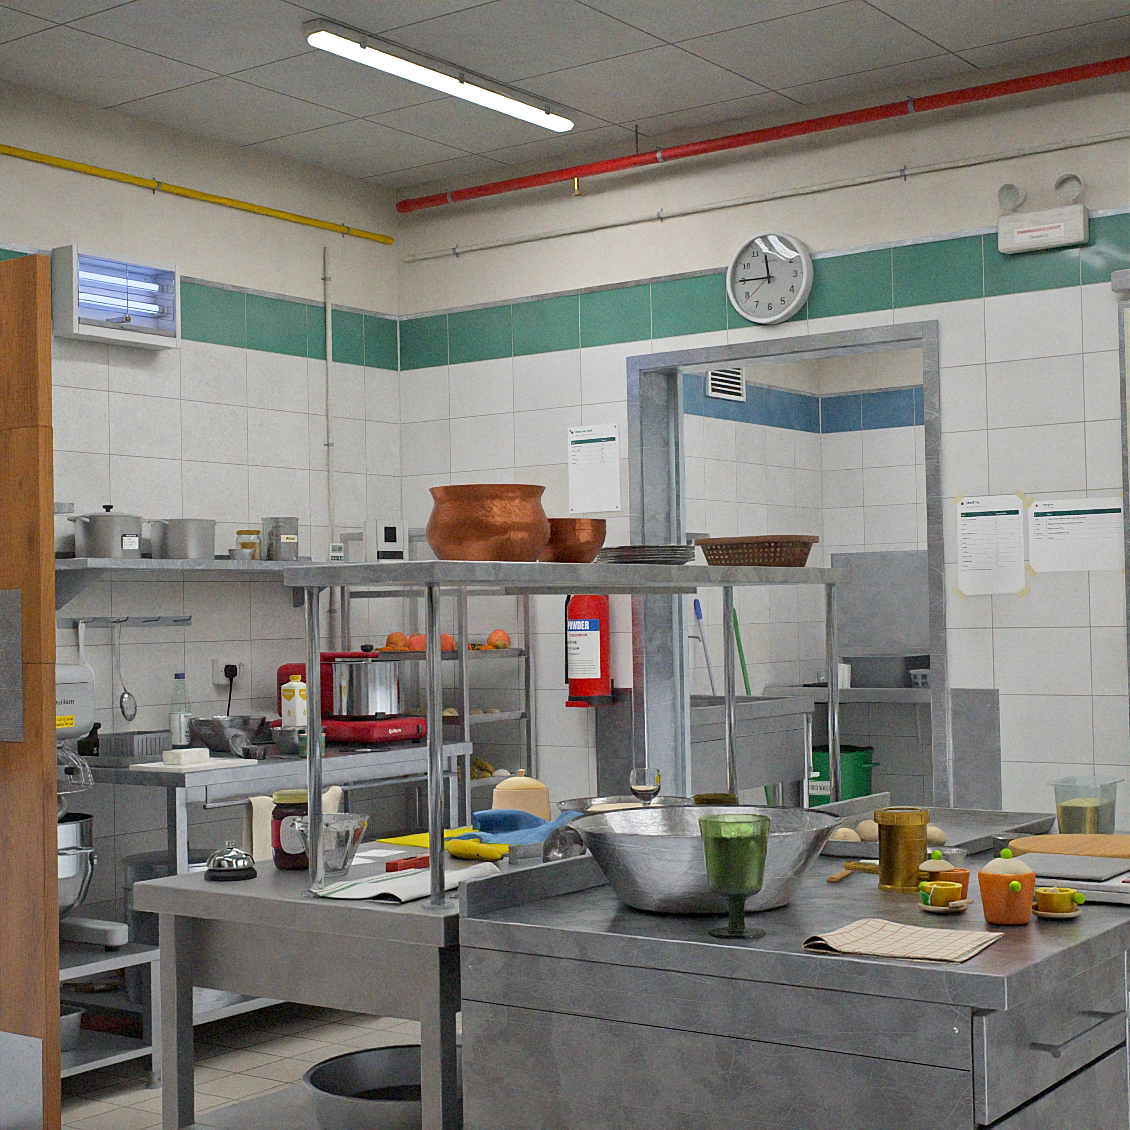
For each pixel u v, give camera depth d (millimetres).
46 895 4054
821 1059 2164
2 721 4141
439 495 2849
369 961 2684
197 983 2903
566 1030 2387
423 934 2525
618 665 6190
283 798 2985
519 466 6450
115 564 5303
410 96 5612
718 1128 2248
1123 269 5168
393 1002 2656
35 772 4072
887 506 9313
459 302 6627
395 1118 2744
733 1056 2236
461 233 6624
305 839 2874
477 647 6311
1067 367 5264
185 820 4993
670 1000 2291
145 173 5811
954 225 5482
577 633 6084
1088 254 5229
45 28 4903
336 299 6527
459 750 5889
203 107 5687
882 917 2420
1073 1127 2261
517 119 5897
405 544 2753
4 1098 4127
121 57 5168
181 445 5896
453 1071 2561
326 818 2968
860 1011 2134
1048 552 5292
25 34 4949
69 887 4717
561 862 2669
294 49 5126
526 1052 2425
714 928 2362
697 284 6014
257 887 2804
